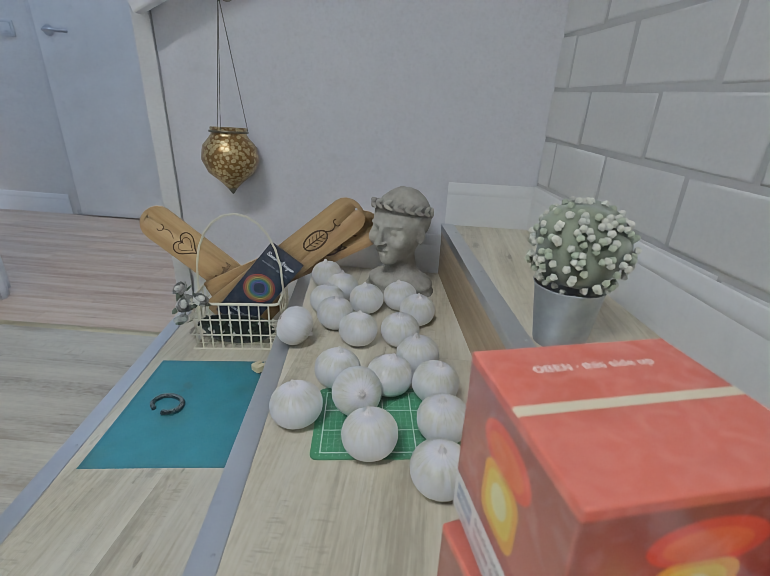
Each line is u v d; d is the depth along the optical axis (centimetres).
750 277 59.8
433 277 138.3
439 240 137.8
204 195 139.7
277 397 71.5
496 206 131.9
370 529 57.7
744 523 25.5
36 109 274.7
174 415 99.1
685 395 31.6
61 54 258.2
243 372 115.0
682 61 73.0
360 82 122.9
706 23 68.4
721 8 65.8
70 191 293.3
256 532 56.7
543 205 122.1
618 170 89.7
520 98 120.9
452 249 118.1
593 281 62.3
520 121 123.1
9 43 261.5
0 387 131.2
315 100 125.8
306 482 64.0
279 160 133.3
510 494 30.1
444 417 68.3
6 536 72.3
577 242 60.5
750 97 60.7
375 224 118.2
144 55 124.2
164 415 99.0
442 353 97.6
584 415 29.0
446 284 127.1
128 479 83.1
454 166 129.3
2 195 298.0
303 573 52.2
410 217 114.9
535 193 128.2
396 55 119.6
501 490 31.5
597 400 30.5
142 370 113.8
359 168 132.0
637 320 80.7
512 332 73.9
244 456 67.7
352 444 64.6
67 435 114.7
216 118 130.2
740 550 26.6
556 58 116.5
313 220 123.9
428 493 59.6
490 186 130.2
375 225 118.5
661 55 77.9
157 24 122.2
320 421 75.4
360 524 58.3
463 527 39.5
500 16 114.1
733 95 63.3
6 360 143.6
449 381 77.7
